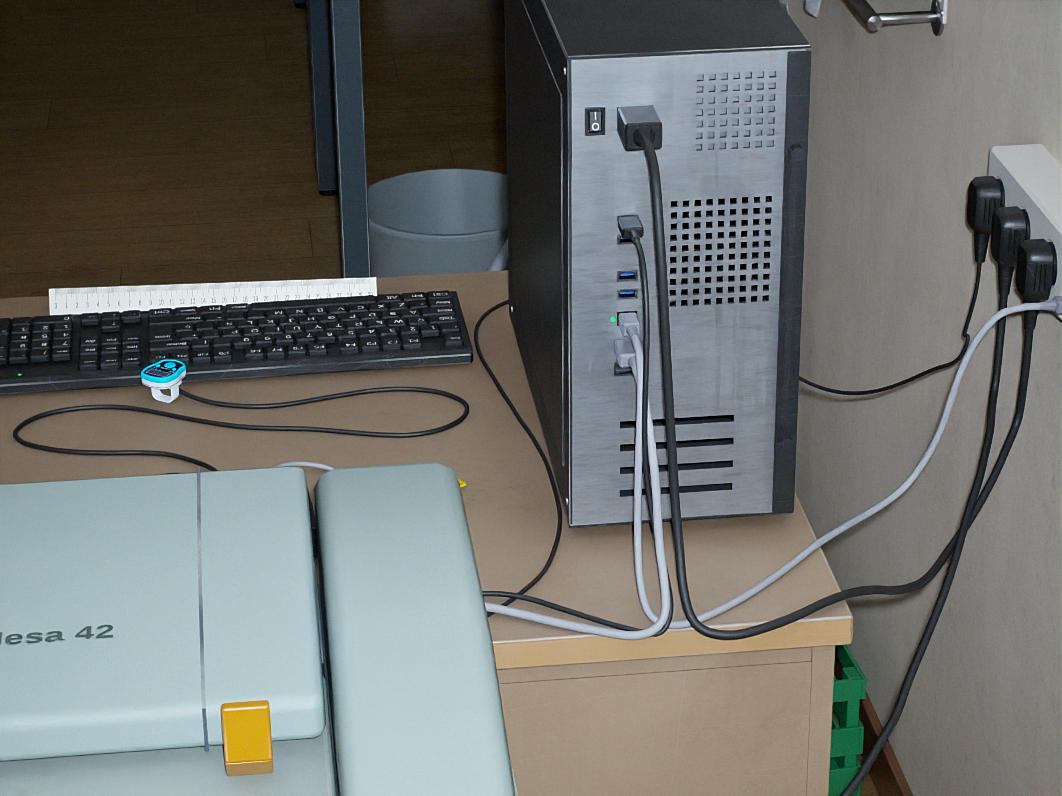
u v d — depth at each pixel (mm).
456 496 1697
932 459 2710
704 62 1870
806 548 2002
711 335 1965
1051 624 2328
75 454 2175
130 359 2295
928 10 2618
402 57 5553
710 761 1970
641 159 1897
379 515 1666
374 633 1531
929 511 2735
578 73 1862
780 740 1970
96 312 2391
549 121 1980
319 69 4686
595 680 1926
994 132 2413
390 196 3975
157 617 1580
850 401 3072
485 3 5912
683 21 1930
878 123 2854
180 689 1534
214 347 2323
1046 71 2245
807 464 3339
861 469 3037
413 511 1671
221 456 2169
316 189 4829
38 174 4917
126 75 5459
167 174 4910
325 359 2306
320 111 4721
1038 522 2349
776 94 1888
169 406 2259
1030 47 2286
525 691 1923
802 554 1993
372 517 1664
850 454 3089
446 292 2426
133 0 5961
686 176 1907
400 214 3998
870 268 2932
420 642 1527
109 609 1584
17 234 4637
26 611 1582
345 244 3647
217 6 5911
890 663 2951
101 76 5455
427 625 1538
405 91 5345
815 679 1950
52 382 2279
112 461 2163
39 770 1536
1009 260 2178
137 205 4763
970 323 2533
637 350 1897
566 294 1949
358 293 2463
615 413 1984
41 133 5130
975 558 2567
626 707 1940
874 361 2940
